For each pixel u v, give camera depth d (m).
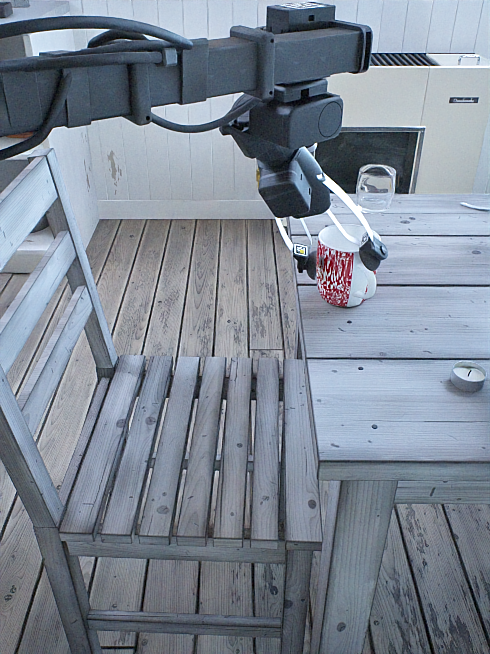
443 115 2.335
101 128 2.654
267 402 1.135
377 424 0.657
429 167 2.451
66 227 1.049
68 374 1.929
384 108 2.319
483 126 2.360
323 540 0.828
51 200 0.990
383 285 0.904
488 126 2.659
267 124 0.548
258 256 2.584
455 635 1.238
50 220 1.043
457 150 2.412
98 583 1.332
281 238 2.727
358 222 1.081
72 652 1.108
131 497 0.953
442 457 0.618
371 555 0.752
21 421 0.825
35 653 1.207
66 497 0.981
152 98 0.425
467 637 1.235
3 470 1.600
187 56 0.418
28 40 1.949
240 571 1.357
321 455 0.620
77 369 1.950
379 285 0.904
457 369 0.721
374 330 0.806
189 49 0.415
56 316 2.203
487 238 1.029
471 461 0.614
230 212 2.872
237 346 2.053
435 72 2.248
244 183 2.798
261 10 2.399
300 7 0.521
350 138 2.584
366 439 0.638
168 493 0.960
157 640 1.230
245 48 0.447
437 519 1.473
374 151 2.616
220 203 2.846
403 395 0.696
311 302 0.863
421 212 1.117
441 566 1.368
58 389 1.869
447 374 0.728
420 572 1.355
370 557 0.755
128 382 1.184
